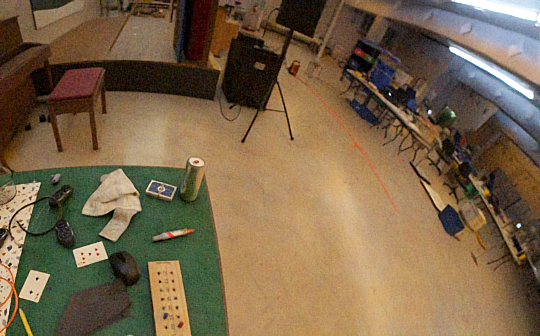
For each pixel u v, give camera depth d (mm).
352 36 3808
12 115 1717
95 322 621
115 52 1876
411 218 1774
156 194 739
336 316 1405
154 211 736
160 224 721
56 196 723
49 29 1989
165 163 1757
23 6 1247
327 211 1668
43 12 1604
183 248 698
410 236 1677
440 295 1483
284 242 1555
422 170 2187
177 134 1886
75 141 1859
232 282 1463
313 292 1451
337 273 1497
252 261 1506
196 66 1749
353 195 1765
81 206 744
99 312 636
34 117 2032
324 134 2098
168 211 736
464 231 1570
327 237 1586
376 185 1873
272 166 1796
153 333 630
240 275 1476
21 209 739
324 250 1549
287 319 1398
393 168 2088
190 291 661
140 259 687
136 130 1900
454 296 1491
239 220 1598
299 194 1706
